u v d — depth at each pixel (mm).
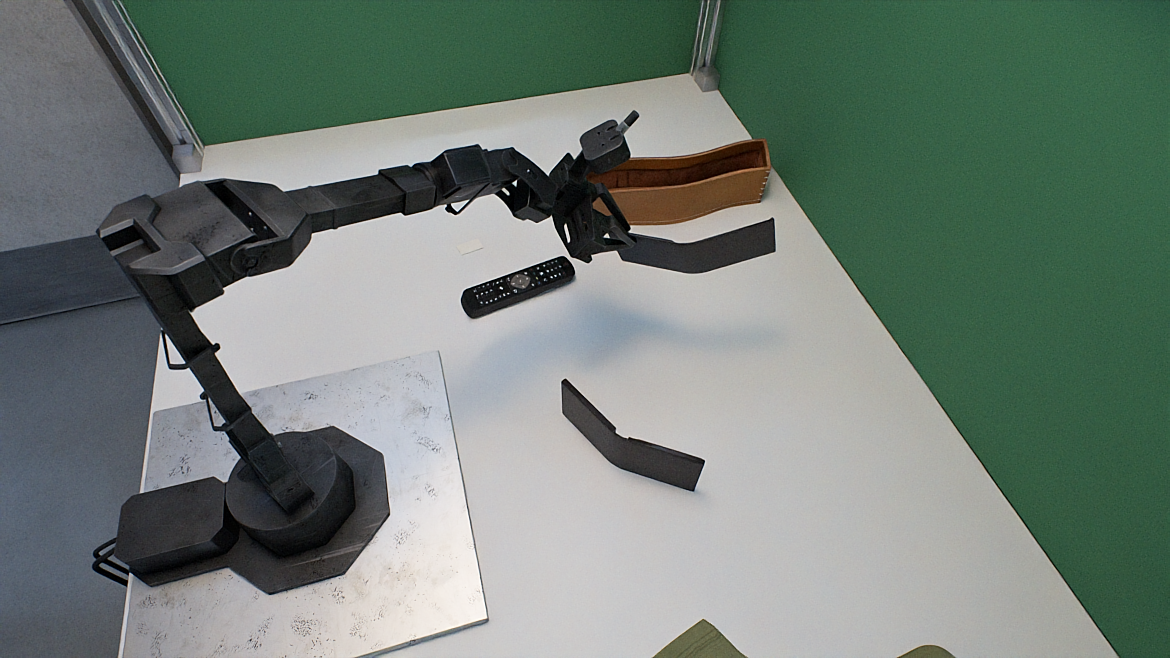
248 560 756
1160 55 560
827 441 886
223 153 1230
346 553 763
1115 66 597
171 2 1040
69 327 1943
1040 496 787
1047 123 673
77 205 1718
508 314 1009
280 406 890
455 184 611
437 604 739
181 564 751
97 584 1504
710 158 1144
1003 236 756
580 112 1328
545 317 1007
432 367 932
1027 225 722
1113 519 700
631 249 861
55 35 1404
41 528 1581
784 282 1058
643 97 1363
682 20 1316
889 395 932
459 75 1275
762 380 943
